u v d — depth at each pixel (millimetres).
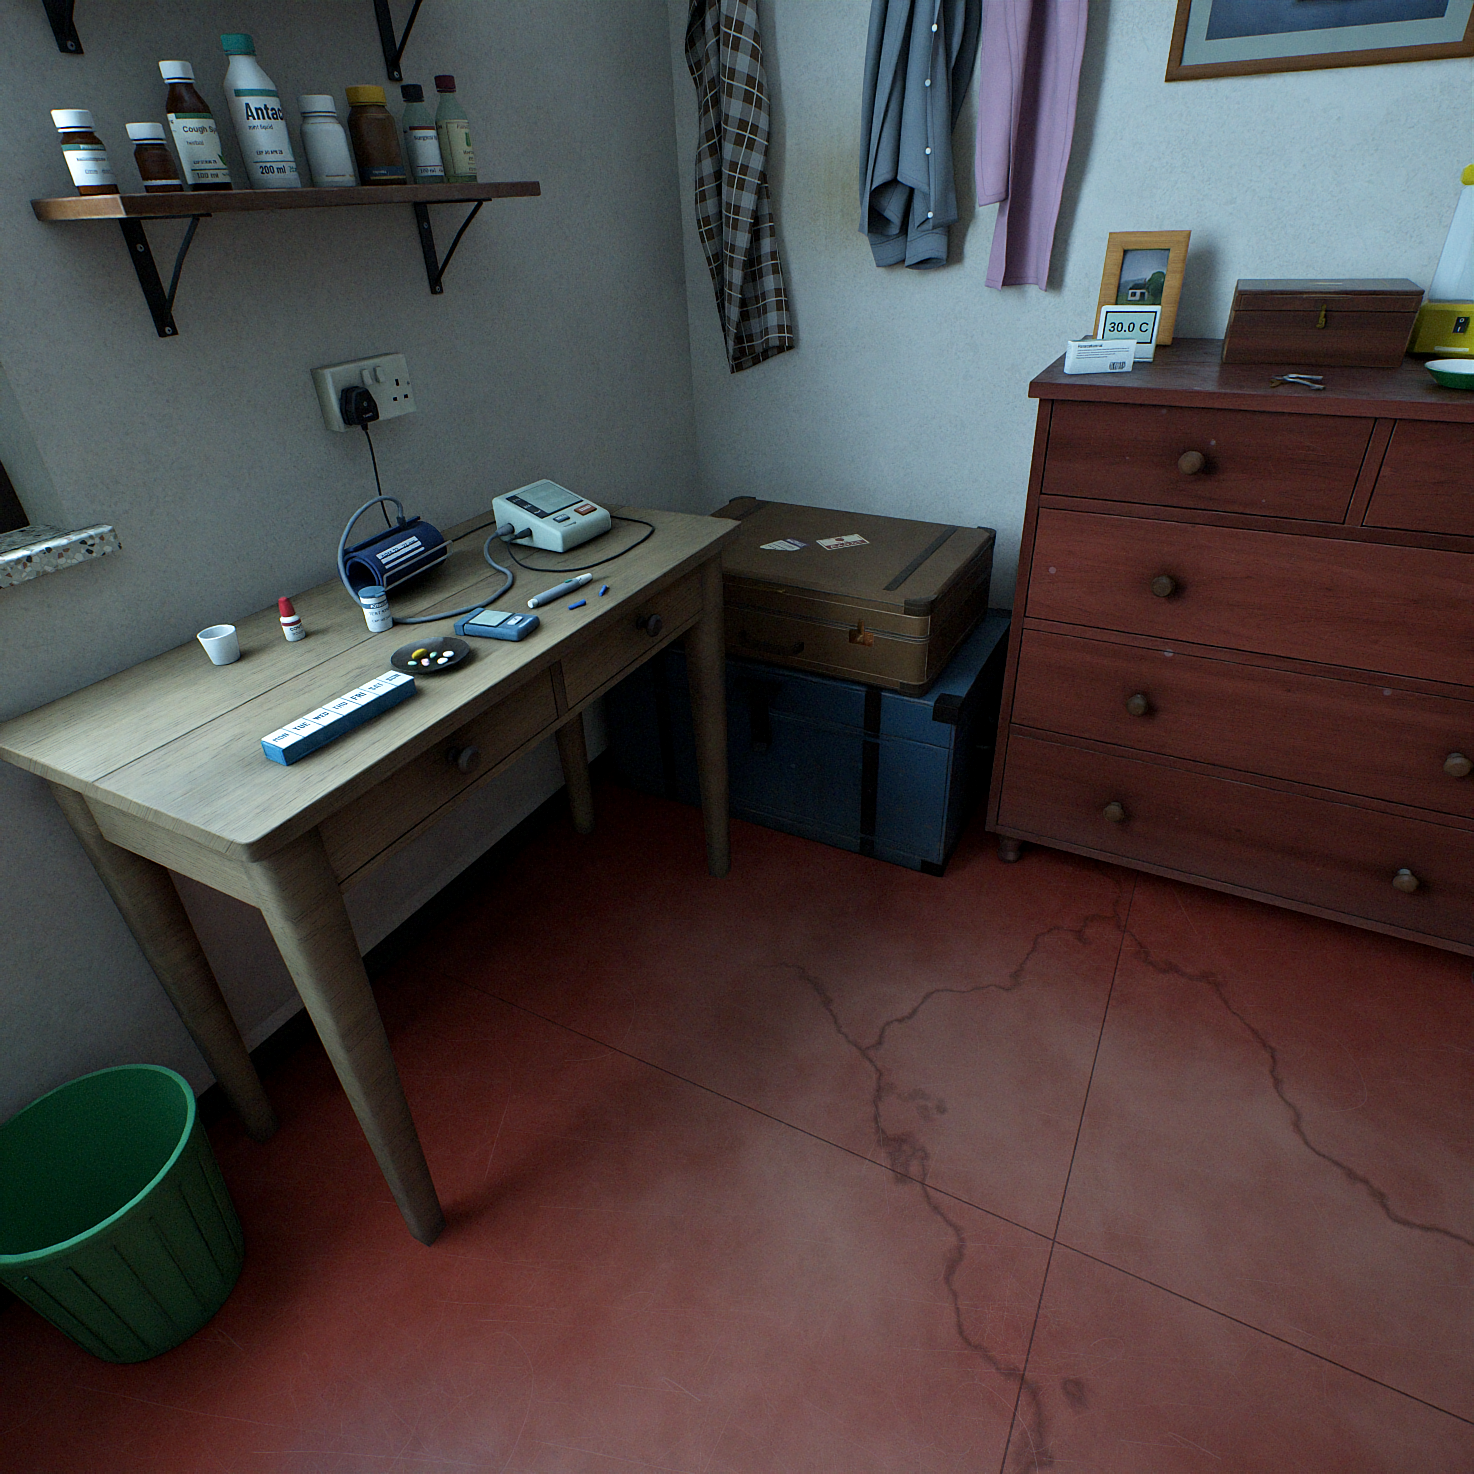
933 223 1670
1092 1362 1076
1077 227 1659
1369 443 1213
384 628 1179
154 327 1091
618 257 1833
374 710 983
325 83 1215
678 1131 1361
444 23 1359
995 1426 1025
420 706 1002
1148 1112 1356
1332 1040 1453
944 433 1952
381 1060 1056
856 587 1626
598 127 1701
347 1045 1001
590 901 1809
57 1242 1140
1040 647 1571
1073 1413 1033
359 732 958
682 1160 1320
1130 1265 1169
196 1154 1085
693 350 2134
